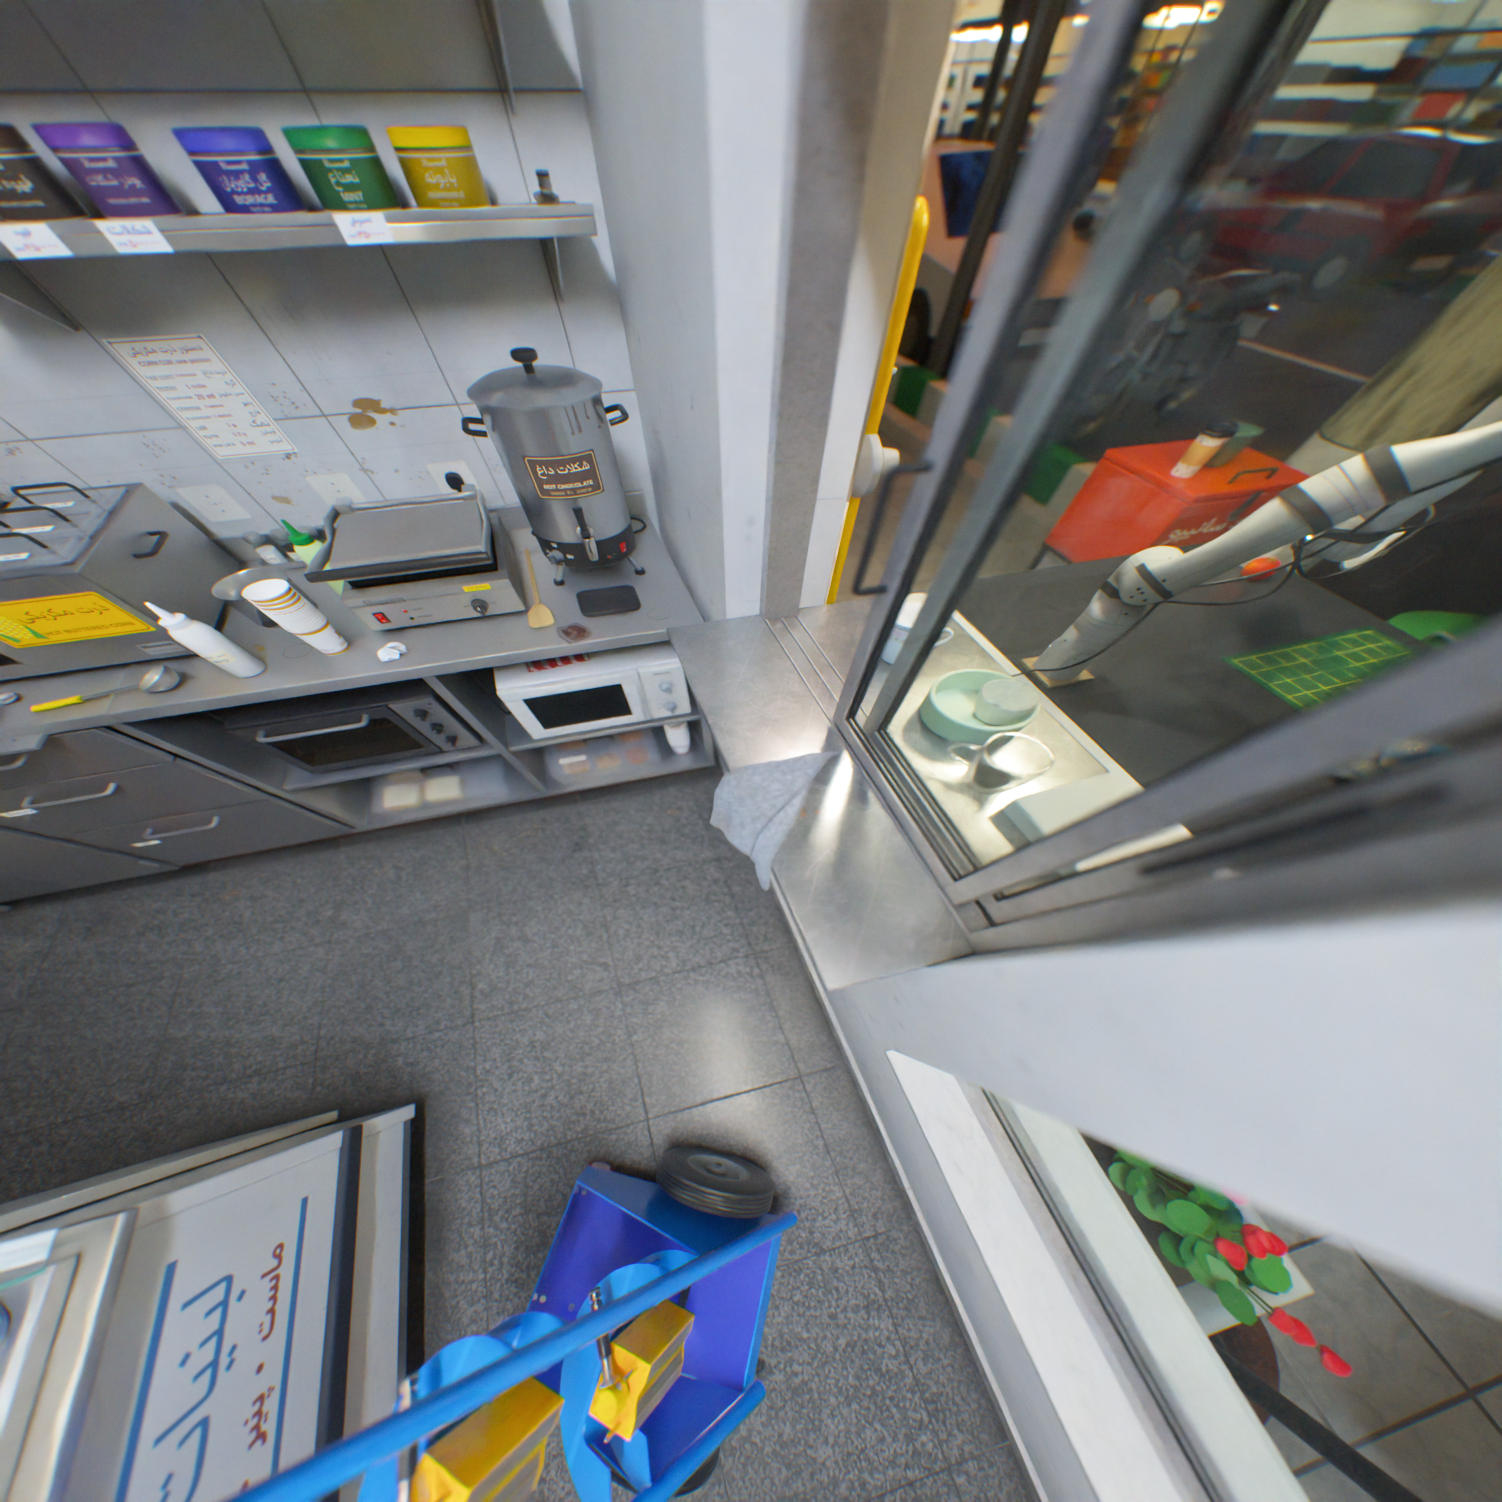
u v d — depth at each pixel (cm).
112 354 83.6
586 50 63.5
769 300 52.1
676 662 122.7
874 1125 120.1
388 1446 43.8
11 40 58.4
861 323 55.9
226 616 106.8
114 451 95.4
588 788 170.4
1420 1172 17.9
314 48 63.1
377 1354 87.9
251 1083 127.8
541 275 86.7
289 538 98.3
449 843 168.7
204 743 112.2
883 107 41.9
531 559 119.6
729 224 46.2
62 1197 73.6
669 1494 70.4
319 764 127.7
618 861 164.6
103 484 99.7
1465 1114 16.2
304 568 117.6
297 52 63.1
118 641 90.5
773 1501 89.7
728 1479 91.2
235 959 146.2
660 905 155.7
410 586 95.9
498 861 164.7
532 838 169.8
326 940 149.4
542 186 68.6
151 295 78.7
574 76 69.3
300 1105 125.0
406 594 95.3
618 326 95.6
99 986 141.8
